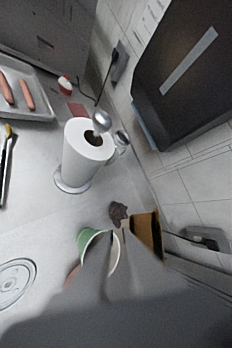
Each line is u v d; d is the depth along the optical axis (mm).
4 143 236
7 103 282
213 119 174
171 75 199
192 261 392
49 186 284
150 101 248
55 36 335
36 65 384
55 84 431
